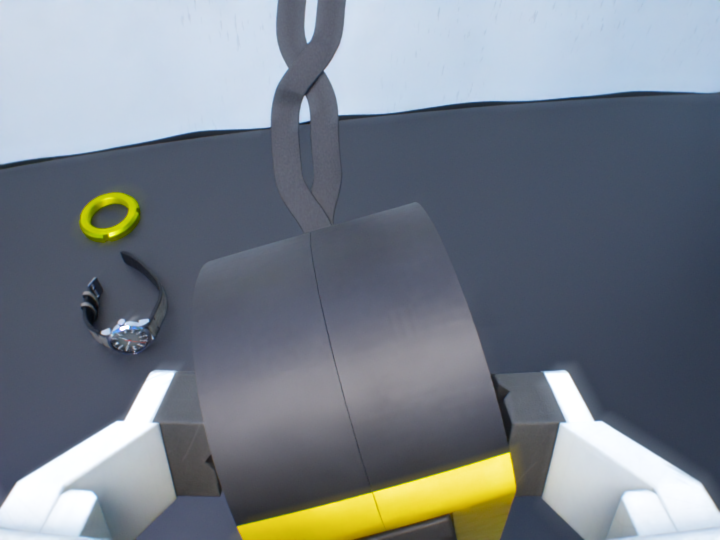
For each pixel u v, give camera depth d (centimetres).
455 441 8.2
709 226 53.2
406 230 9.7
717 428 39.8
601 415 40.3
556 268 48.8
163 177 53.5
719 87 68.6
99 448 8.3
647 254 50.4
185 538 33.8
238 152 56.1
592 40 59.0
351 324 8.6
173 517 34.6
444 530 8.6
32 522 6.8
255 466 8.1
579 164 57.6
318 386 8.3
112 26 46.1
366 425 8.2
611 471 8.2
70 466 7.9
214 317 9.1
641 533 6.8
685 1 57.3
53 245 47.8
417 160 56.5
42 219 49.6
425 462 8.2
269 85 54.7
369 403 8.2
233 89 54.4
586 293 47.3
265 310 9.0
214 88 54.1
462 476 8.3
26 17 42.8
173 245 48.4
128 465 8.6
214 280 9.8
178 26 48.2
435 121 60.6
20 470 35.5
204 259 47.6
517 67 60.2
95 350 41.7
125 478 8.6
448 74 59.2
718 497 36.4
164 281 46.0
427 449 8.2
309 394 8.3
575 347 43.9
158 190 52.4
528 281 47.8
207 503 35.3
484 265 48.6
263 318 8.9
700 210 54.5
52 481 7.5
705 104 67.0
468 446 8.2
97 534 7.3
